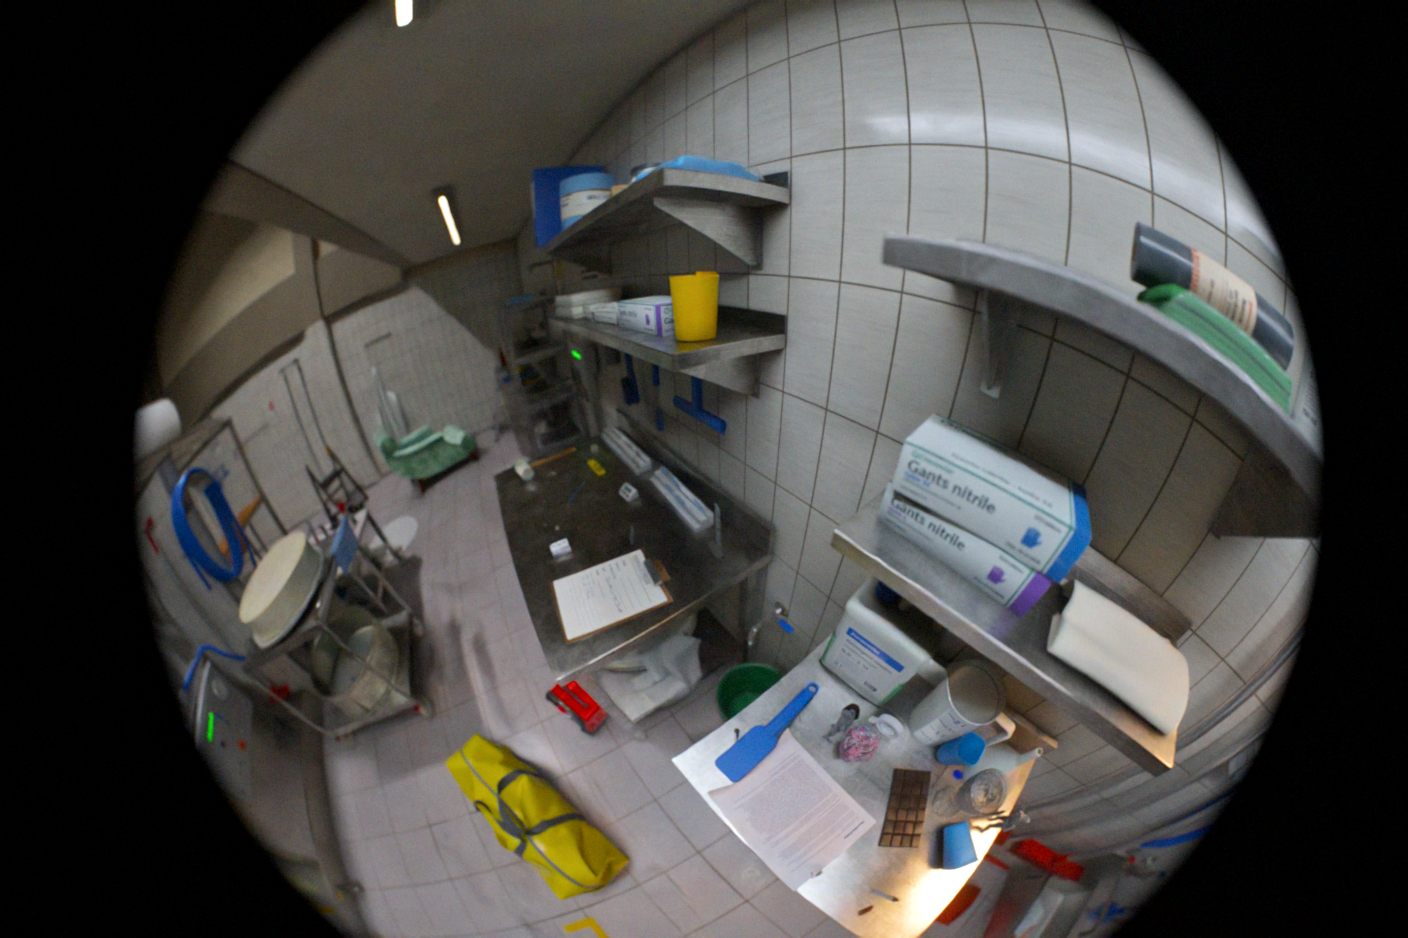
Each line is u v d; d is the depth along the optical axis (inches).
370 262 69.34
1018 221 9.44
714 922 19.66
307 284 47.58
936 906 7.00
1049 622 10.26
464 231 72.40
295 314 48.80
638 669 50.91
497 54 8.55
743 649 52.53
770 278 24.40
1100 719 5.65
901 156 12.10
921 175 12.01
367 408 98.86
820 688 25.38
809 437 28.23
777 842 14.61
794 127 15.53
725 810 16.97
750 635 40.27
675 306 21.92
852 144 13.69
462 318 117.46
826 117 13.52
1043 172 6.73
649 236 34.70
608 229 34.08
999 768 13.96
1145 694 4.43
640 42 13.61
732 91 16.47
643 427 57.63
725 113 18.39
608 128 30.97
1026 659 9.19
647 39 13.27
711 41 13.57
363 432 100.92
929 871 10.01
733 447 37.95
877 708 23.14
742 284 27.02
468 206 51.29
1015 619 10.89
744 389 30.38
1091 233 6.52
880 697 22.32
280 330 44.57
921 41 5.56
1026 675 9.12
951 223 12.41
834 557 31.12
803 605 38.45
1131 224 4.32
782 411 29.64
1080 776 10.52
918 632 18.88
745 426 34.76
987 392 15.07
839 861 12.67
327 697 22.95
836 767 19.34
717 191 19.81
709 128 20.45
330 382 76.44
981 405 15.77
